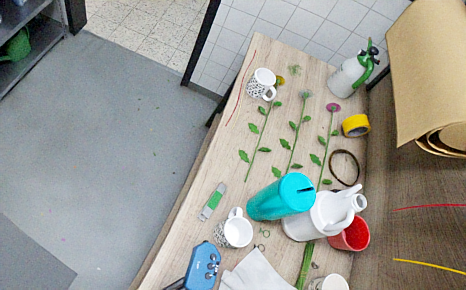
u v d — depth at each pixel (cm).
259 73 95.9
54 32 237.2
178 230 72.1
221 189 76.2
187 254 68.0
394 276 46.0
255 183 78.2
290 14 118.2
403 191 54.0
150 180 166.7
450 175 45.2
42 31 238.9
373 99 88.0
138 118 193.7
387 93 79.3
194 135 183.3
